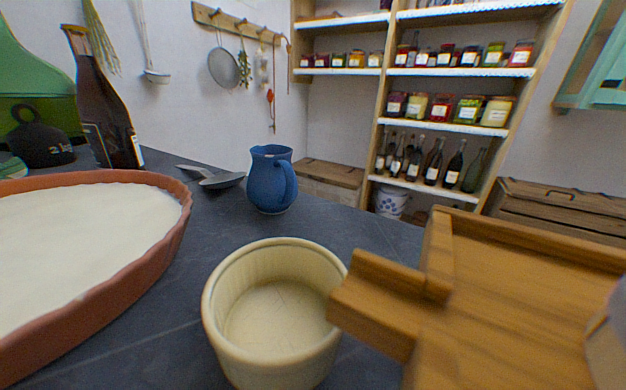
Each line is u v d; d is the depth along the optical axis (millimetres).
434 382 62
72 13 653
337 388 132
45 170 420
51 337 122
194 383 131
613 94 881
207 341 153
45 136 418
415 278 100
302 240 183
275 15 1345
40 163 422
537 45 1068
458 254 131
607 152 1165
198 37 985
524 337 87
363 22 1306
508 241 141
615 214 981
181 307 175
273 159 272
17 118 401
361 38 1550
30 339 112
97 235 196
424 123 1286
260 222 290
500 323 92
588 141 1185
